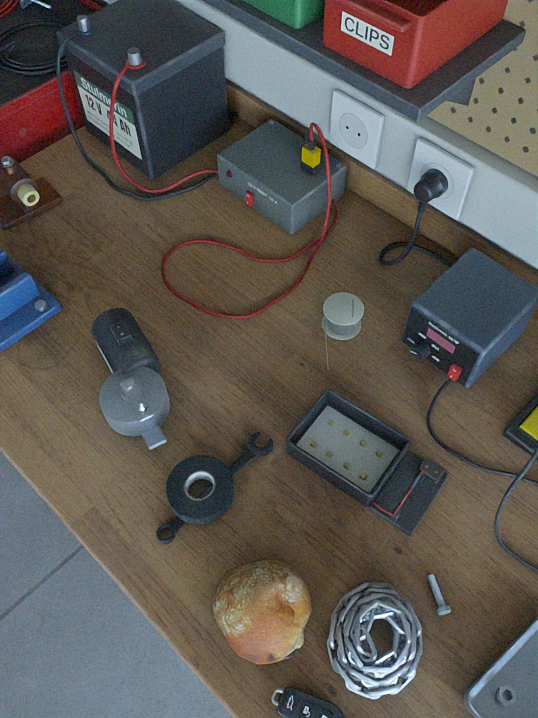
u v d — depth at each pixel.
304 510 0.774
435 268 0.969
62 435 0.828
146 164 1.047
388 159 0.911
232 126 1.144
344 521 0.766
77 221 1.026
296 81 0.947
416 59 0.605
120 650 1.534
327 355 0.867
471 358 0.802
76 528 0.764
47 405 0.852
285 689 0.660
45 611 1.582
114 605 1.588
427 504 0.768
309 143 0.954
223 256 0.985
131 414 0.789
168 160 1.066
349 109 0.892
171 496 0.758
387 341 0.901
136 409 0.773
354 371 0.876
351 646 0.660
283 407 0.847
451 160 0.820
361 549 0.749
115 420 0.786
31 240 1.005
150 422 0.798
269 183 0.981
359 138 0.912
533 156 0.769
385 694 0.670
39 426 0.835
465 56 0.659
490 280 0.841
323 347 0.896
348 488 0.766
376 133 0.883
